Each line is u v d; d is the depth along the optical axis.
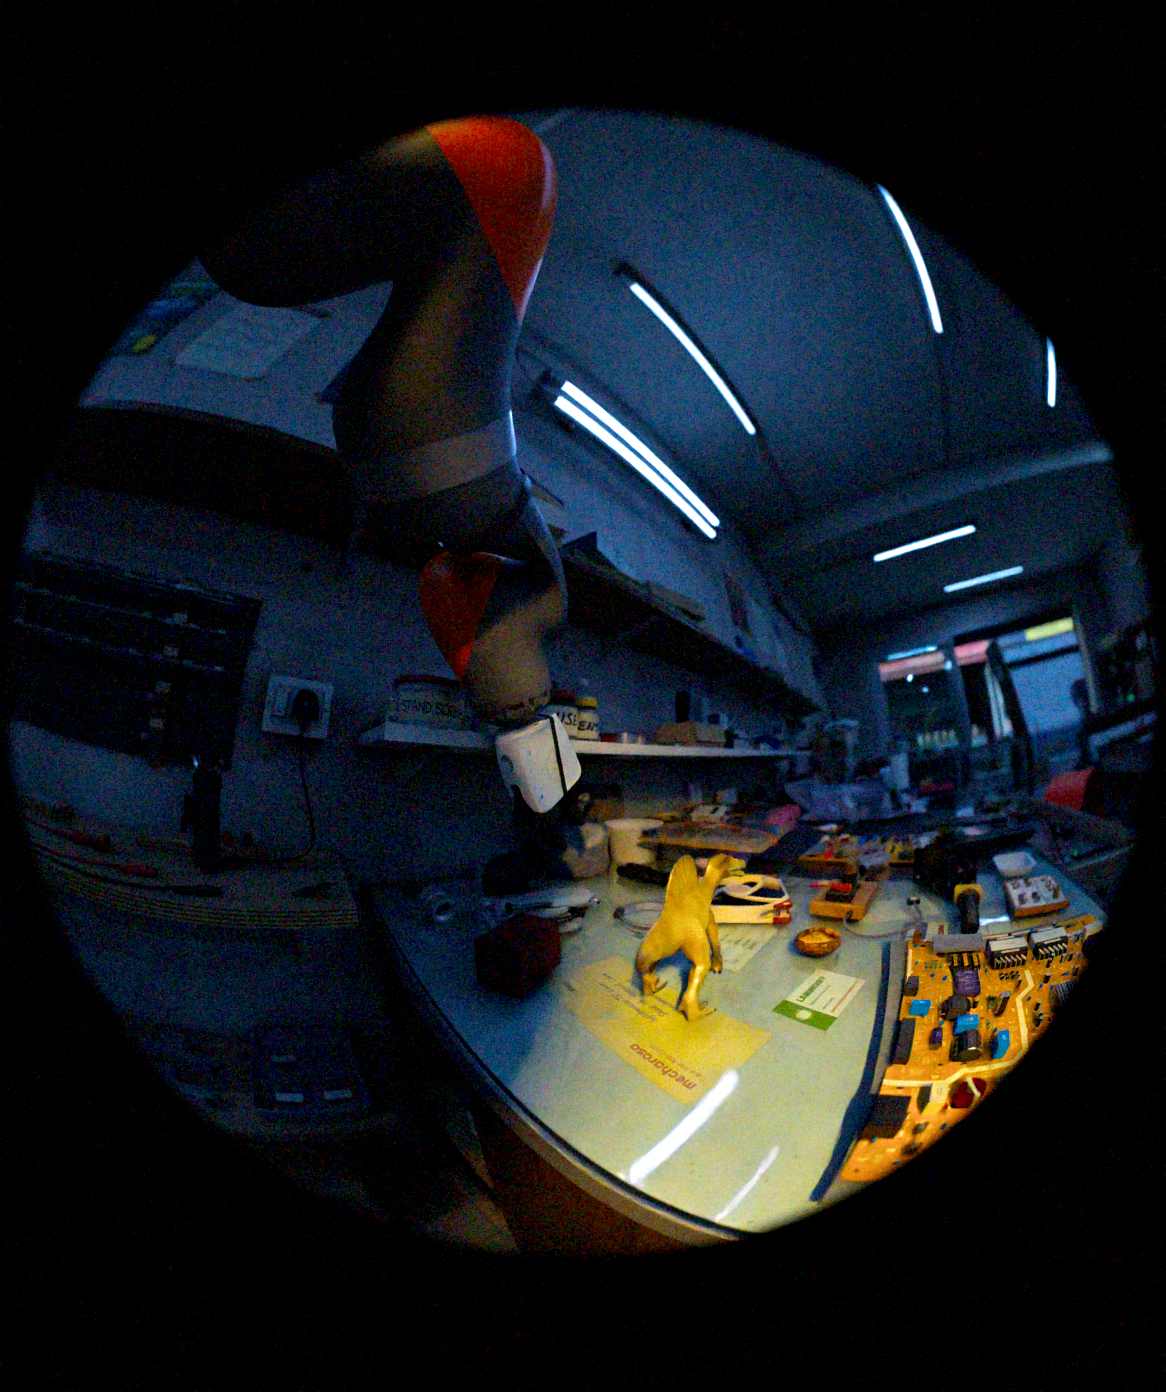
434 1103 0.270
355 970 0.402
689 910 0.237
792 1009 0.184
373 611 0.567
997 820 0.335
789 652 2.803
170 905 0.135
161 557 0.296
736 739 1.014
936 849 0.300
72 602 0.147
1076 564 1.401
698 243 0.658
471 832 0.618
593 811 0.774
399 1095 0.337
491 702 0.354
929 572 2.663
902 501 1.716
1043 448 0.683
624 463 1.238
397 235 0.070
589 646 0.952
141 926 0.172
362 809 0.493
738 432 1.648
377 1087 0.241
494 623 0.326
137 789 0.239
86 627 0.185
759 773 1.720
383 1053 0.365
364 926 0.440
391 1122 0.183
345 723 0.503
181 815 0.287
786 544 2.433
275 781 0.406
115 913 0.140
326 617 0.505
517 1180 0.108
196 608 0.343
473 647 0.332
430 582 0.319
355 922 0.255
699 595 1.564
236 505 0.371
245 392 0.376
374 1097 0.219
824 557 2.768
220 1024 0.196
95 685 0.199
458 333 0.128
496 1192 0.117
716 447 1.782
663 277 0.845
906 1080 0.056
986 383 0.658
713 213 0.500
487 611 0.321
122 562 0.238
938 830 0.482
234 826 0.345
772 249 0.596
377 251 0.078
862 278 0.552
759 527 2.485
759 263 0.683
